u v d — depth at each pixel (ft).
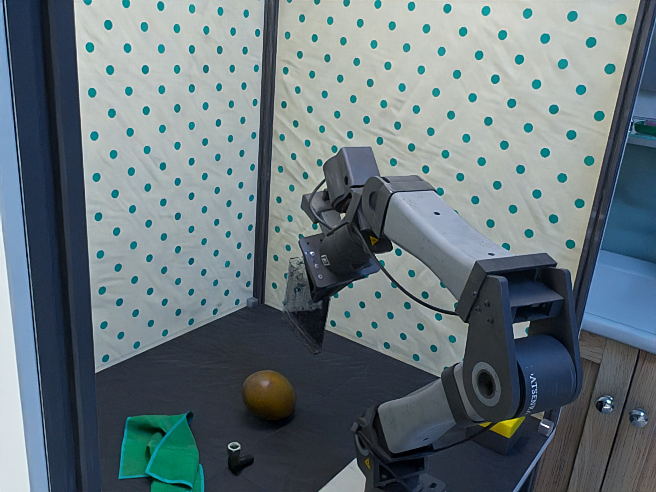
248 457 2.830
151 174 3.401
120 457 2.821
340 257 2.578
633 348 3.586
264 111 3.969
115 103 3.101
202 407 3.226
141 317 3.616
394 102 3.452
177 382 3.424
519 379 1.641
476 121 3.195
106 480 2.678
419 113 3.377
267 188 4.144
